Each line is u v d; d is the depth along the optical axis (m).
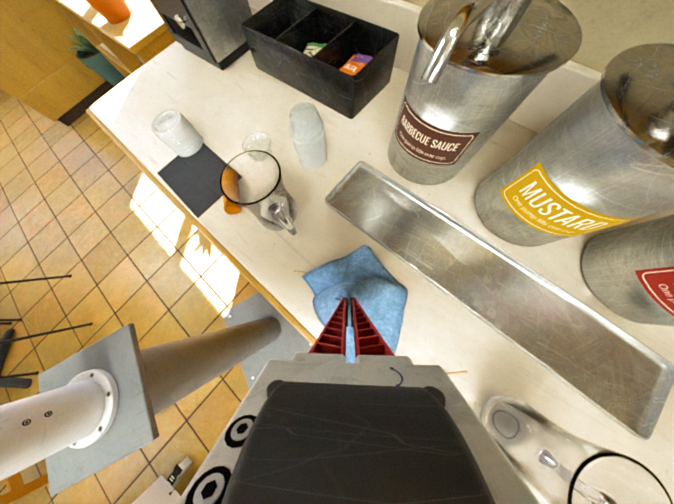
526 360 0.256
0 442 0.206
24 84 1.528
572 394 0.240
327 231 0.336
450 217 0.309
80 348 1.229
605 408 0.229
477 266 0.293
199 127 0.437
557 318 0.263
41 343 1.262
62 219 1.549
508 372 0.254
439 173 0.303
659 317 0.216
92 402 0.298
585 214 0.195
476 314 0.267
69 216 1.550
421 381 0.057
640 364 0.238
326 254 0.324
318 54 0.353
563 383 0.244
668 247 0.196
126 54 1.117
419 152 0.279
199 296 1.252
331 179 0.365
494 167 0.341
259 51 0.419
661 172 0.136
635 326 0.253
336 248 0.326
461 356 0.265
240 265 0.334
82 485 1.005
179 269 1.320
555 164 0.193
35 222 1.571
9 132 1.978
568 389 0.242
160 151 0.428
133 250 1.397
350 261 0.299
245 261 0.334
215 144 0.417
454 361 0.264
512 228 0.270
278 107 0.431
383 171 0.359
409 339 0.277
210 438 1.022
